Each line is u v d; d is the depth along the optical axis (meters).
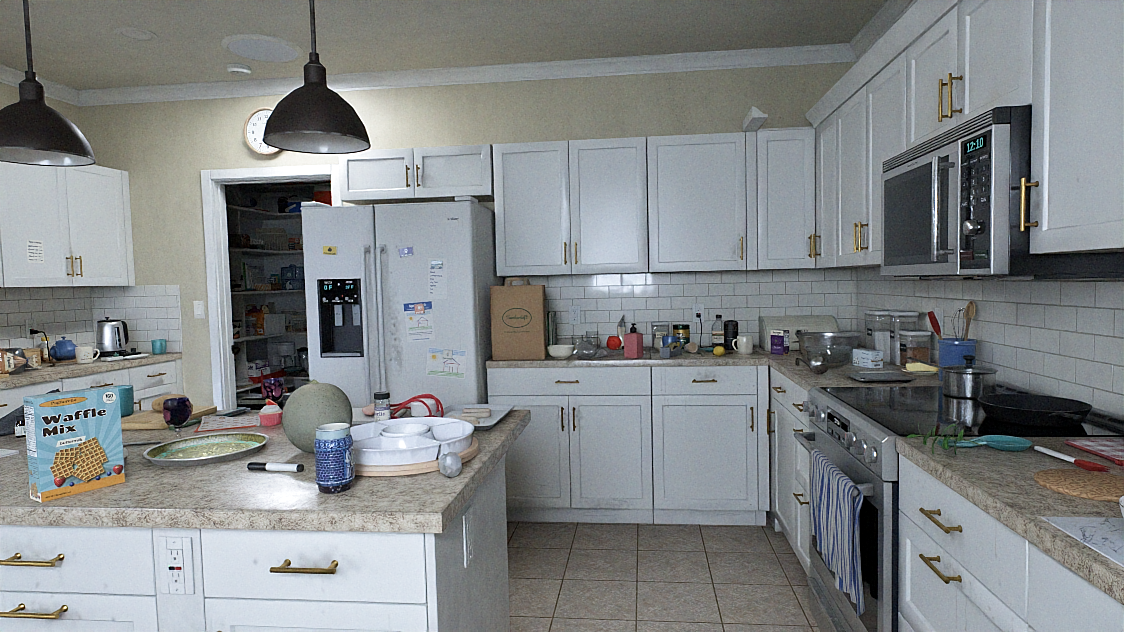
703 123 3.890
